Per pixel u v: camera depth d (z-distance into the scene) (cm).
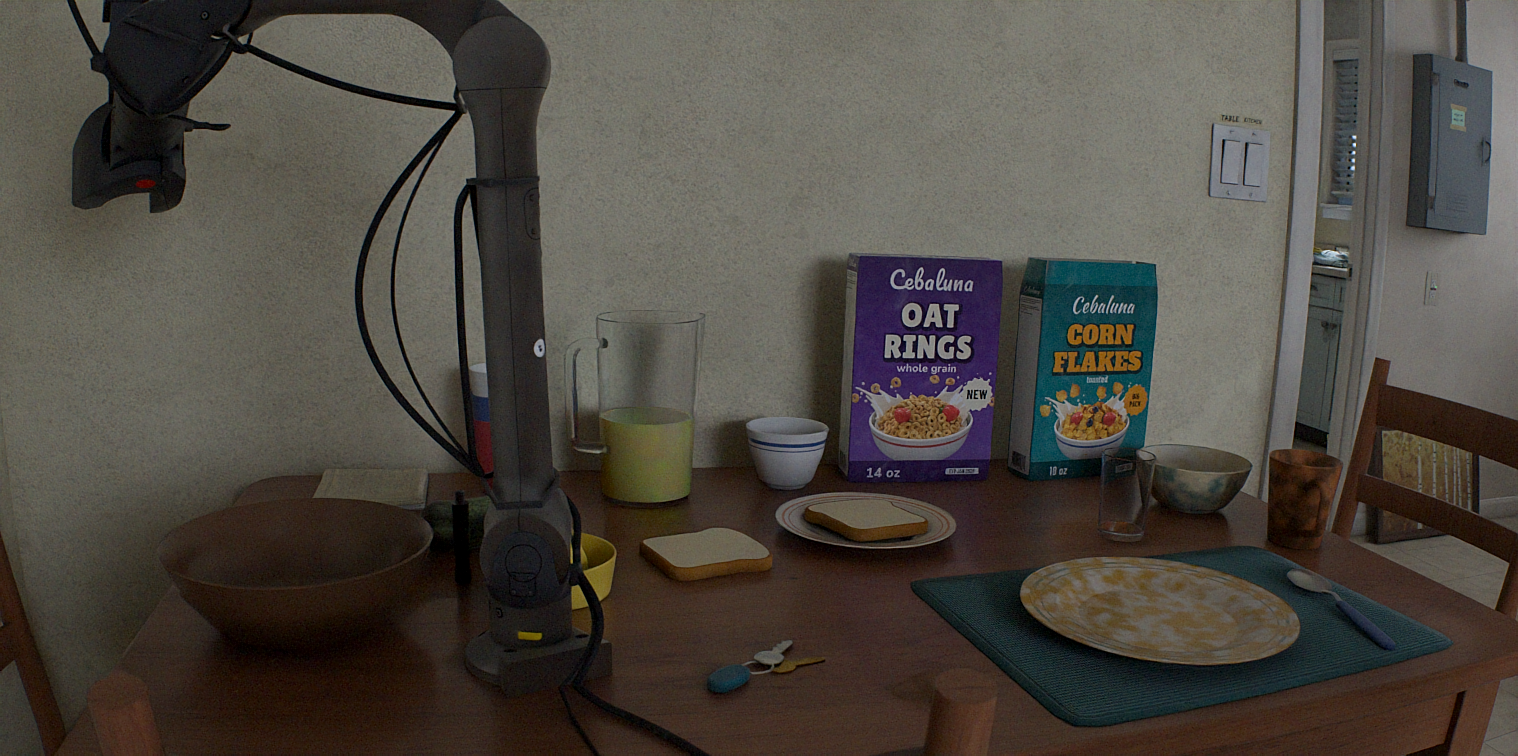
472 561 105.6
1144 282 142.6
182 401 130.3
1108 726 75.7
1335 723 79.6
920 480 140.9
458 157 132.6
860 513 118.9
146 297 126.5
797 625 93.6
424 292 135.1
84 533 130.1
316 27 124.9
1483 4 335.7
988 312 137.7
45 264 122.0
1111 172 153.5
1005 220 151.2
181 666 77.4
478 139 73.6
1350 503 147.4
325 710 73.2
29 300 122.3
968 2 143.3
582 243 138.5
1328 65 546.1
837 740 73.6
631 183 138.3
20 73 115.8
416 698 76.4
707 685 80.6
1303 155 159.2
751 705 78.5
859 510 120.1
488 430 125.3
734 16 136.7
